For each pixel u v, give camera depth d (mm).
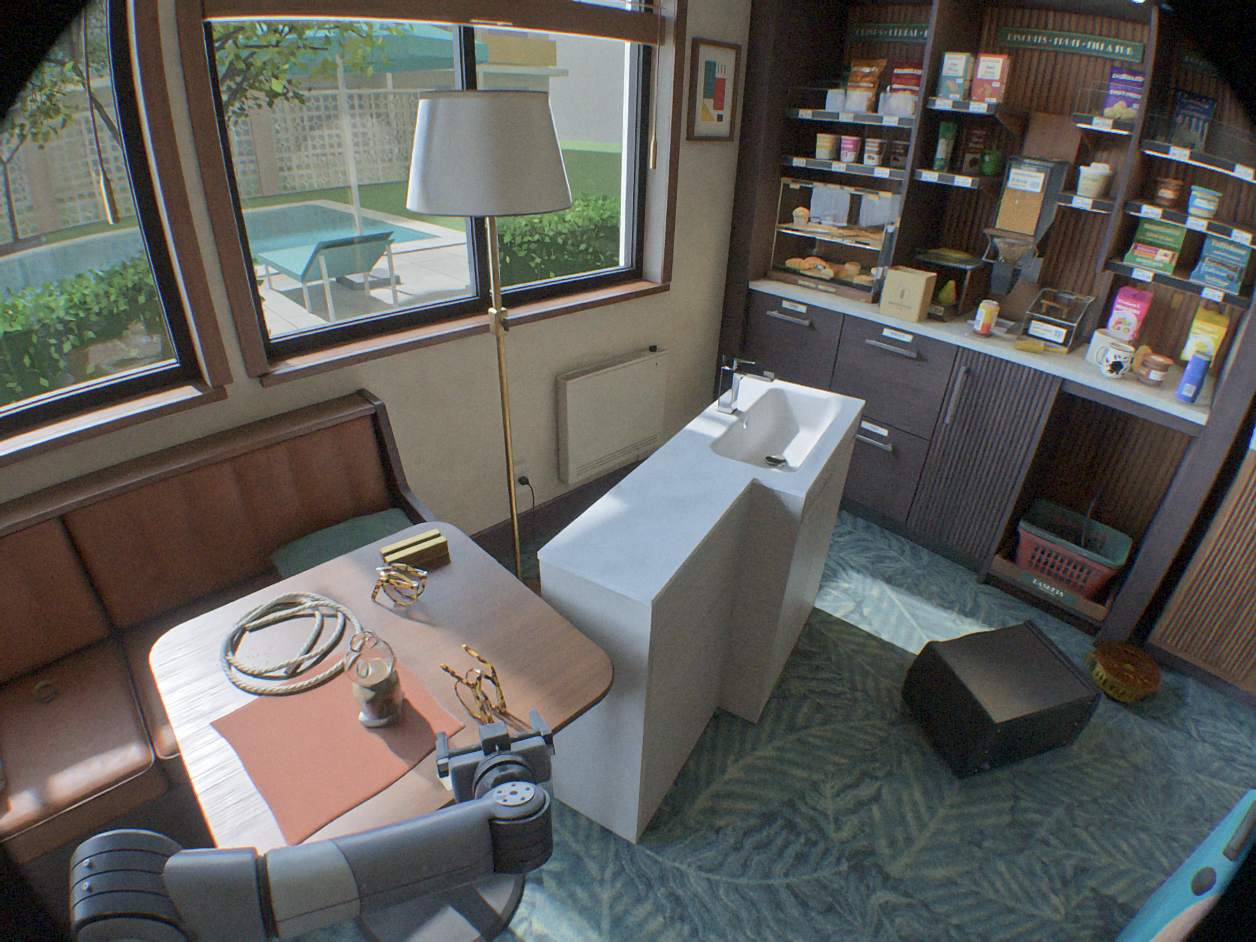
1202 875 876
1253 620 1675
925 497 2440
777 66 2261
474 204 1322
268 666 1000
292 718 915
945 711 1658
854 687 1940
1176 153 1532
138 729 1202
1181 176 1803
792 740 1769
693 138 2269
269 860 479
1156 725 1781
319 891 475
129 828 1158
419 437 2006
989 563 2326
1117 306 1976
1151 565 1863
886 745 1755
